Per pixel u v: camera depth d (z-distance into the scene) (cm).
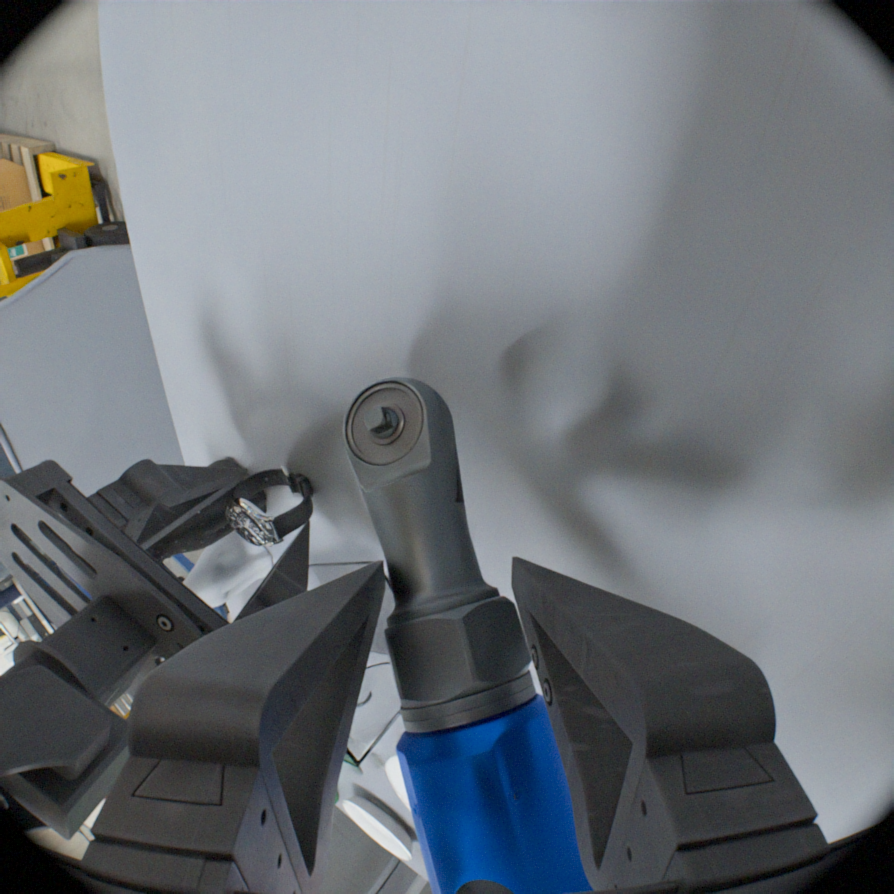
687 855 5.1
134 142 23.6
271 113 17.8
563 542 19.7
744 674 6.6
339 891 256.0
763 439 13.5
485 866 9.8
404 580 13.2
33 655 14.6
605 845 8.3
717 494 15.0
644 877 6.0
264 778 6.4
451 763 10.6
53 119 169.9
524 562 13.2
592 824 8.4
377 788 54.4
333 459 26.4
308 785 8.8
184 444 37.5
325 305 21.1
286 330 23.5
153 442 72.7
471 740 10.9
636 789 6.5
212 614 19.6
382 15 13.7
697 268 12.5
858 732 15.6
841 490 12.8
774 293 11.7
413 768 11.0
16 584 441.2
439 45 13.3
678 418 14.6
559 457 17.8
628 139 11.9
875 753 15.5
